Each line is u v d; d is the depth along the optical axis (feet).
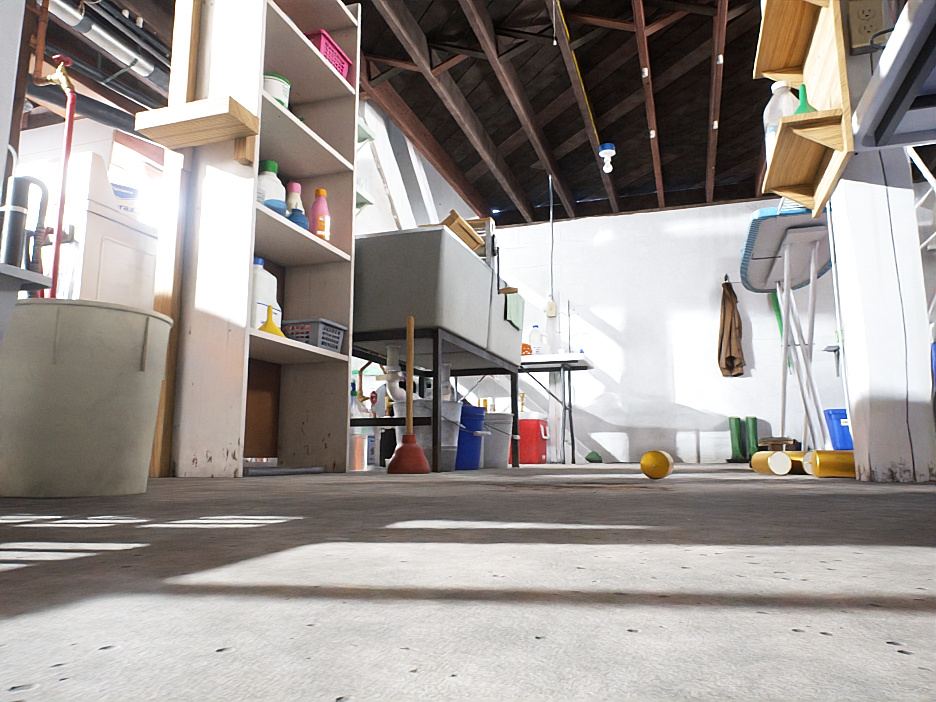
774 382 18.286
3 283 2.576
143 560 1.179
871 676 0.554
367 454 8.120
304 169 8.025
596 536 1.523
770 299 18.641
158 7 11.726
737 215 19.262
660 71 14.056
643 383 19.366
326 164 7.889
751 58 13.603
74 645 0.648
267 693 0.516
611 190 18.721
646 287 19.759
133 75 13.043
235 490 3.617
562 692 0.518
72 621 0.743
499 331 10.007
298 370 7.889
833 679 0.547
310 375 7.828
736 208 19.300
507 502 2.649
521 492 3.379
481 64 13.803
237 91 6.360
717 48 12.203
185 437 5.942
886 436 4.692
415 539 1.473
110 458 3.120
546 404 20.158
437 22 12.444
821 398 17.868
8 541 1.447
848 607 0.807
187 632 0.696
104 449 3.100
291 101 8.384
